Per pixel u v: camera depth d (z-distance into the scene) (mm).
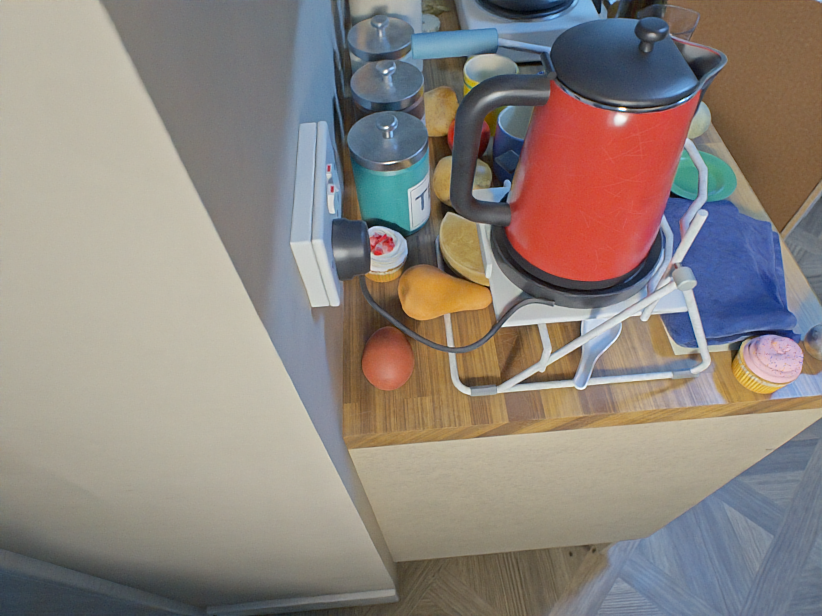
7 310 283
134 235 245
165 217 238
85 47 174
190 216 238
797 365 564
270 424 427
